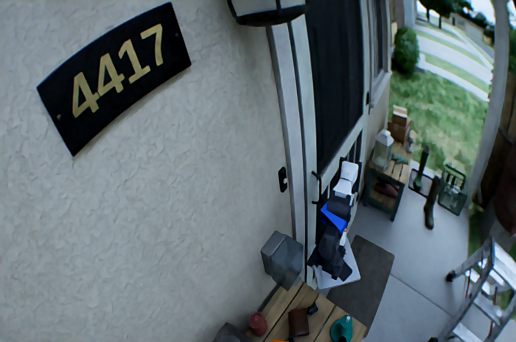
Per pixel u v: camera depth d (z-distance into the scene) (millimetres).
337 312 845
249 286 847
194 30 341
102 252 377
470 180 1269
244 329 976
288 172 748
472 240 1225
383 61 1480
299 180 791
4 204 208
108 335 443
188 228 519
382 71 1514
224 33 386
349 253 965
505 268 460
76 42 213
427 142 2193
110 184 348
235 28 397
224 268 682
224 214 594
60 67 206
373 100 1272
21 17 124
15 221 231
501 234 841
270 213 763
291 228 937
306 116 668
